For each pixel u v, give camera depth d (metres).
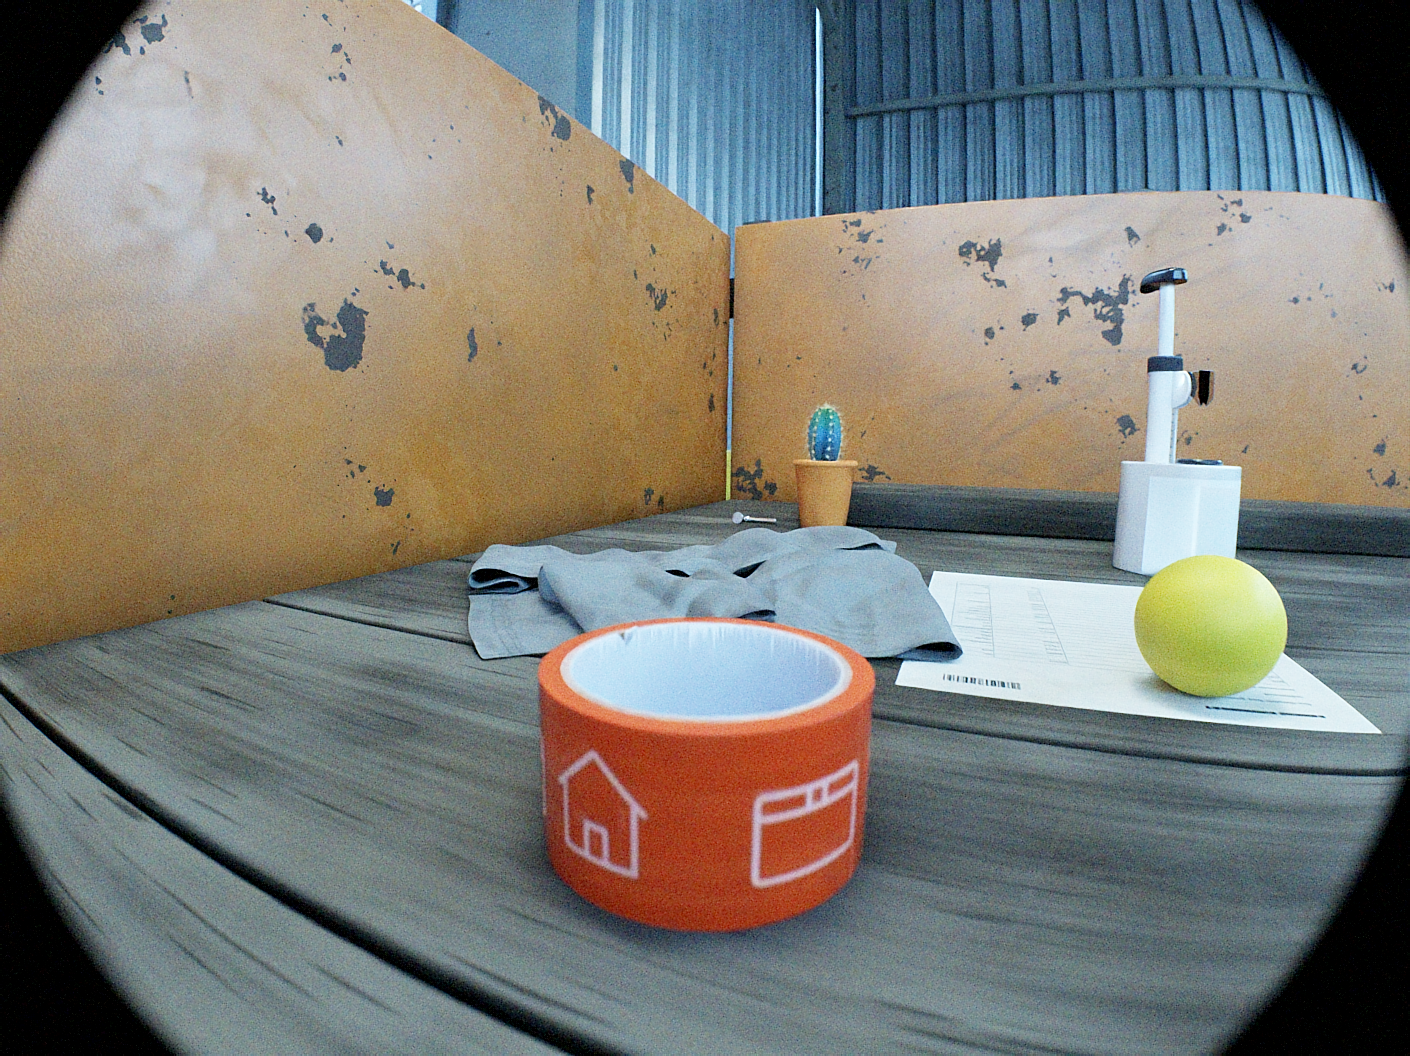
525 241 0.691
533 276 0.707
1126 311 0.971
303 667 0.311
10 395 0.296
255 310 0.431
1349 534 0.659
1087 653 0.346
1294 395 0.882
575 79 1.985
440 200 0.578
